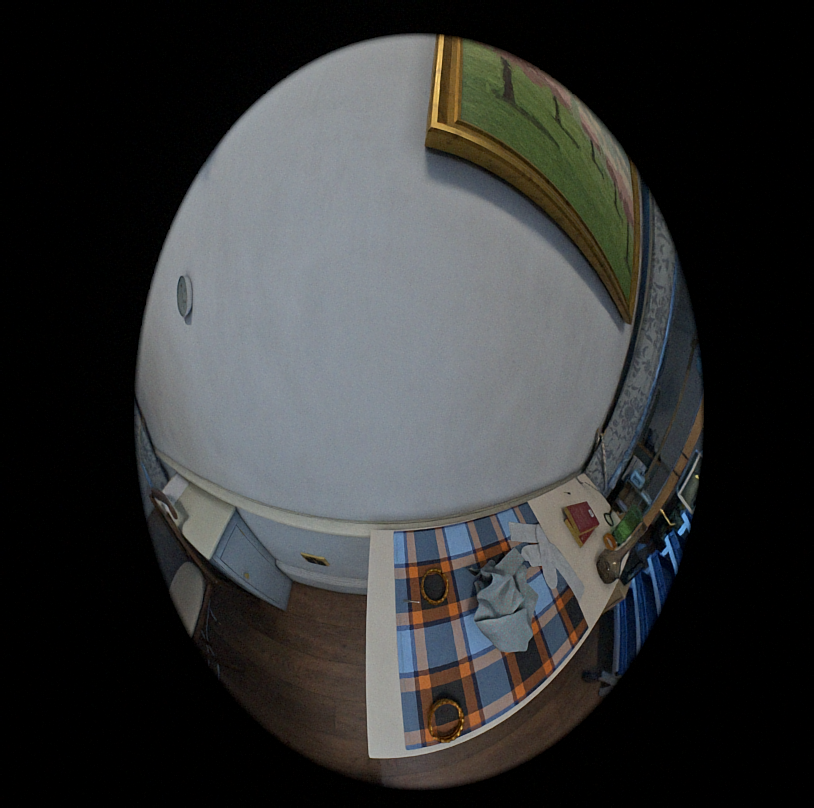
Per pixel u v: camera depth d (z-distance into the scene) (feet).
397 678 0.476
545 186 0.383
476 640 0.657
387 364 0.875
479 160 0.406
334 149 0.334
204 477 0.944
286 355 0.737
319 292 0.653
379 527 1.450
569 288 0.773
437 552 1.206
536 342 0.935
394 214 0.562
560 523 1.306
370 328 0.782
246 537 1.347
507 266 0.717
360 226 0.561
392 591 0.930
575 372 1.106
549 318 0.868
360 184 0.463
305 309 0.668
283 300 0.613
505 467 1.426
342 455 1.080
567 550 1.036
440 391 0.990
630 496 2.429
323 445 1.023
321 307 0.686
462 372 0.959
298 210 0.438
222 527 0.897
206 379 0.583
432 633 0.717
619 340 1.034
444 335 0.854
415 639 0.681
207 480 0.962
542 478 1.737
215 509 0.972
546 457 1.544
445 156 0.436
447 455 1.218
